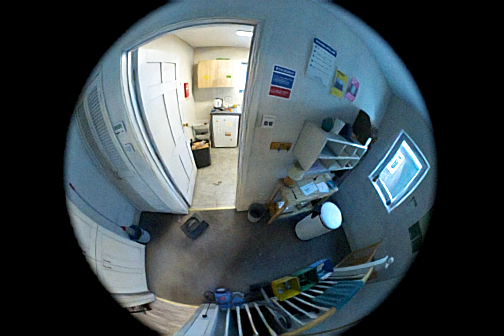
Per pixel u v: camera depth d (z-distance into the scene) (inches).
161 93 24.52
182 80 48.43
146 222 45.90
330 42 9.23
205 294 28.34
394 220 20.18
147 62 11.14
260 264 44.58
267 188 51.55
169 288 24.17
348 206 58.75
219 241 50.77
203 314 14.54
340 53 10.98
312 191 42.02
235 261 44.50
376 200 36.59
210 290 30.72
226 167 88.11
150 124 23.05
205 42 38.30
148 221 46.86
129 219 35.69
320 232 41.25
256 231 57.54
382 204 31.67
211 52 53.17
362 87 17.67
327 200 74.12
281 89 20.36
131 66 7.11
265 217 64.14
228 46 51.91
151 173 29.12
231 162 92.71
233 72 64.18
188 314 15.30
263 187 50.09
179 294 23.74
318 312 19.55
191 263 39.02
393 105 16.52
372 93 18.32
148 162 25.84
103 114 8.47
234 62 57.81
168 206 48.82
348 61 12.13
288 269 42.69
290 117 26.35
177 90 35.53
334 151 28.07
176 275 31.54
